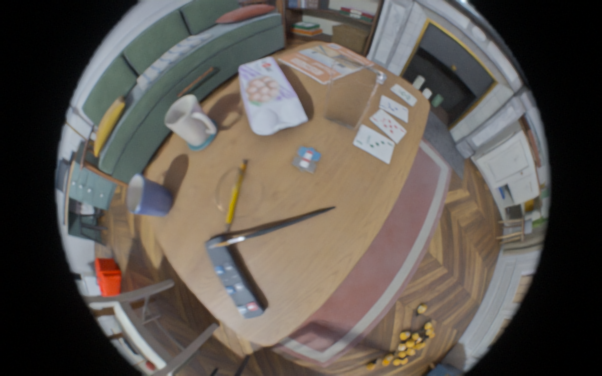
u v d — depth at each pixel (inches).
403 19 14.83
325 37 42.84
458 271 22.04
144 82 16.37
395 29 19.13
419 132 12.51
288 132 12.08
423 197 27.78
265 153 11.54
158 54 18.99
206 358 15.30
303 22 41.20
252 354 17.94
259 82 10.37
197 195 10.59
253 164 11.29
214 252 8.76
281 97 9.77
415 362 13.08
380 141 11.87
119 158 18.10
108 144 13.32
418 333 17.87
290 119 10.61
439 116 35.91
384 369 14.49
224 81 38.37
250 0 23.03
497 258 19.75
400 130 12.32
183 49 19.03
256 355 17.91
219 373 13.40
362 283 23.32
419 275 23.14
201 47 20.94
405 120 12.75
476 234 24.45
